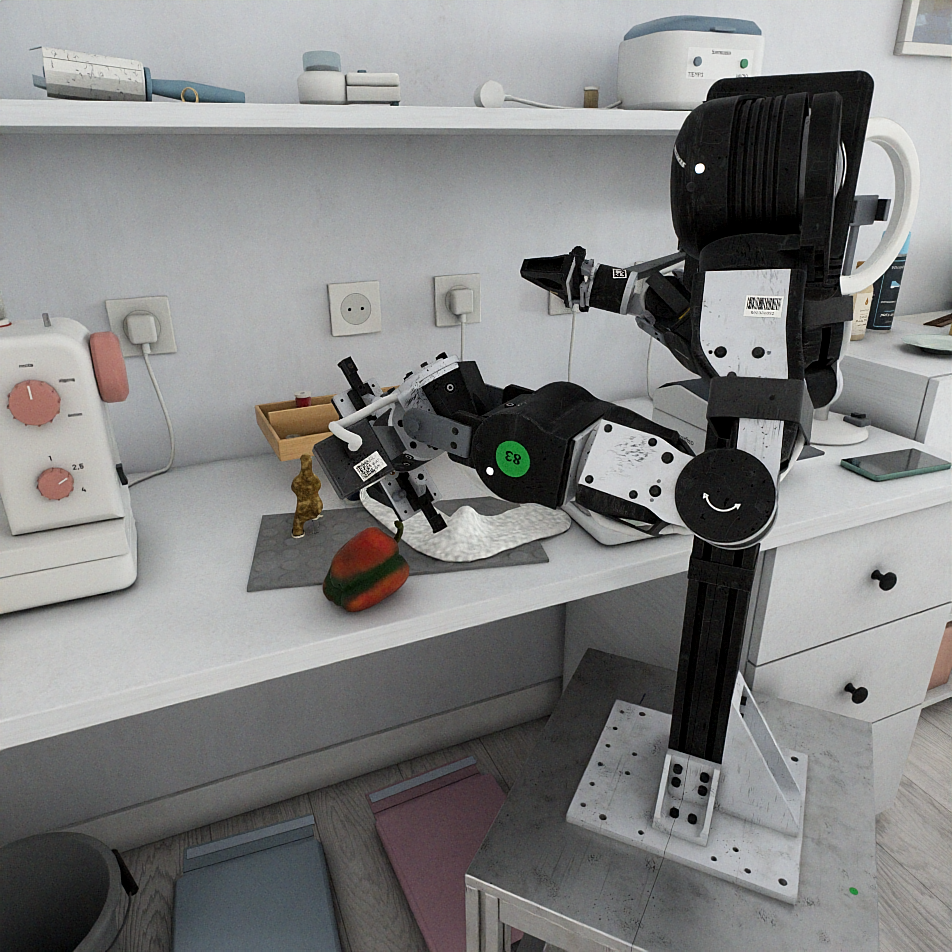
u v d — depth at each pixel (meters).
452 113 0.924
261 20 0.988
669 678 1.083
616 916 0.742
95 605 0.782
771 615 1.013
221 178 1.038
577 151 1.234
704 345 0.457
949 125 1.541
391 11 1.047
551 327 1.337
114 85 0.839
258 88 1.016
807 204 0.442
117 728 1.282
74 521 0.776
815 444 1.197
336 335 1.175
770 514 0.419
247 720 1.383
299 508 0.893
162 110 0.801
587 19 1.161
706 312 0.459
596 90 1.157
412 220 1.166
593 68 1.194
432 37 1.080
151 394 1.105
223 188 1.043
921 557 1.108
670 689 1.060
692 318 0.465
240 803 1.431
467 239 1.213
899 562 1.090
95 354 0.748
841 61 1.378
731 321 0.452
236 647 0.710
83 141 0.958
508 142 1.182
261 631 0.734
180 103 0.805
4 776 1.231
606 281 0.923
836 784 0.895
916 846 1.355
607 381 1.430
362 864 1.335
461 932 1.178
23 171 0.945
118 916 1.248
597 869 0.792
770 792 0.807
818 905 0.750
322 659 0.725
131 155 0.985
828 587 1.042
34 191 0.957
